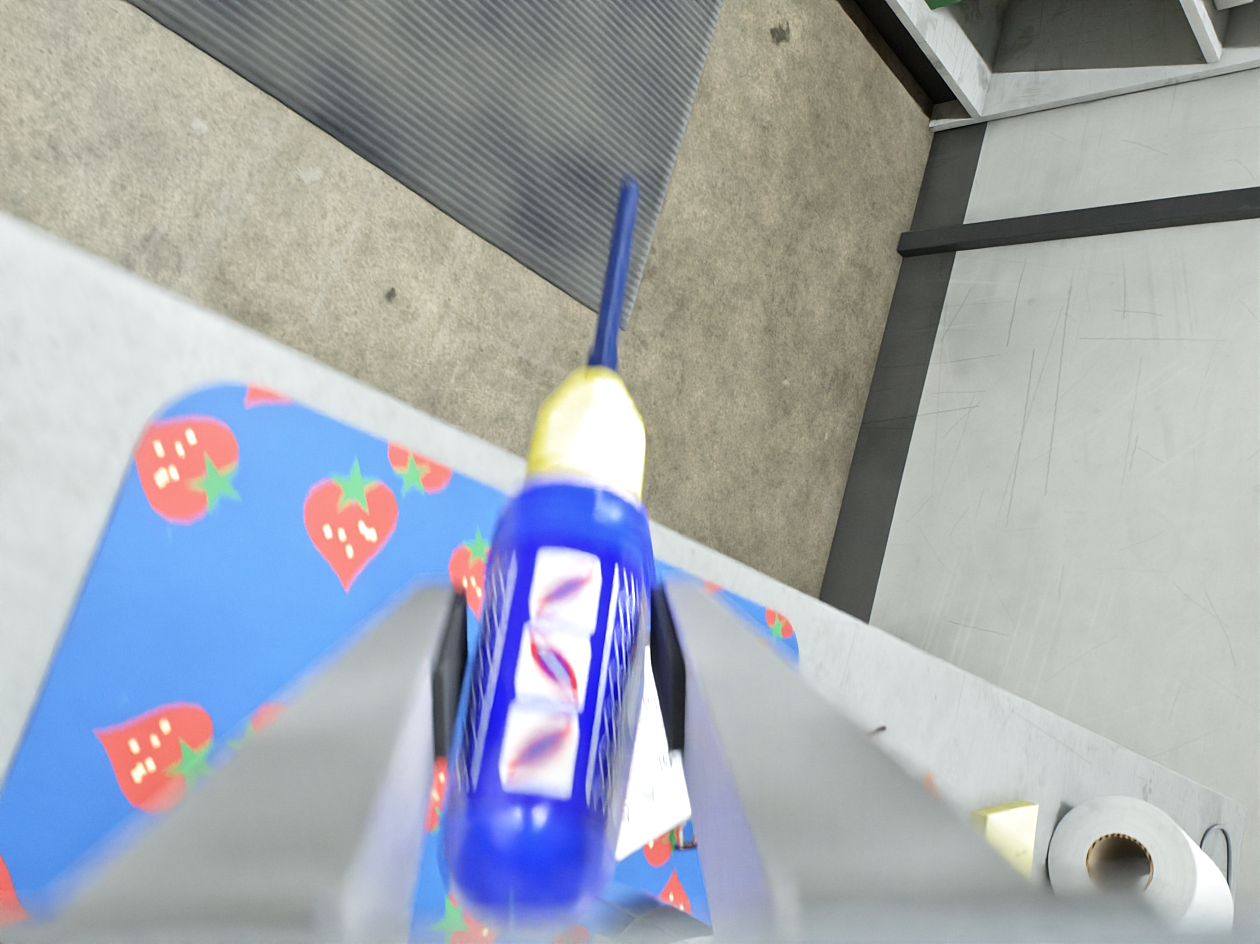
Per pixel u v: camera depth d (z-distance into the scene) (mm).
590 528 156
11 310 264
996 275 1871
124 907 76
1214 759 1402
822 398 1859
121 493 283
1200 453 1542
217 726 306
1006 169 1934
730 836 104
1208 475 1525
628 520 161
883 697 580
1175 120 1745
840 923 59
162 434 290
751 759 107
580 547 155
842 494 1924
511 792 137
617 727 149
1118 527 1584
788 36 1723
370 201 1189
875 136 1927
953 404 1839
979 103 1974
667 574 443
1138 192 1745
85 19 972
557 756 140
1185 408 1578
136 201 1011
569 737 142
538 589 151
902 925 59
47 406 271
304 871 87
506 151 1315
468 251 1289
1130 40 1824
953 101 2038
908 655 597
